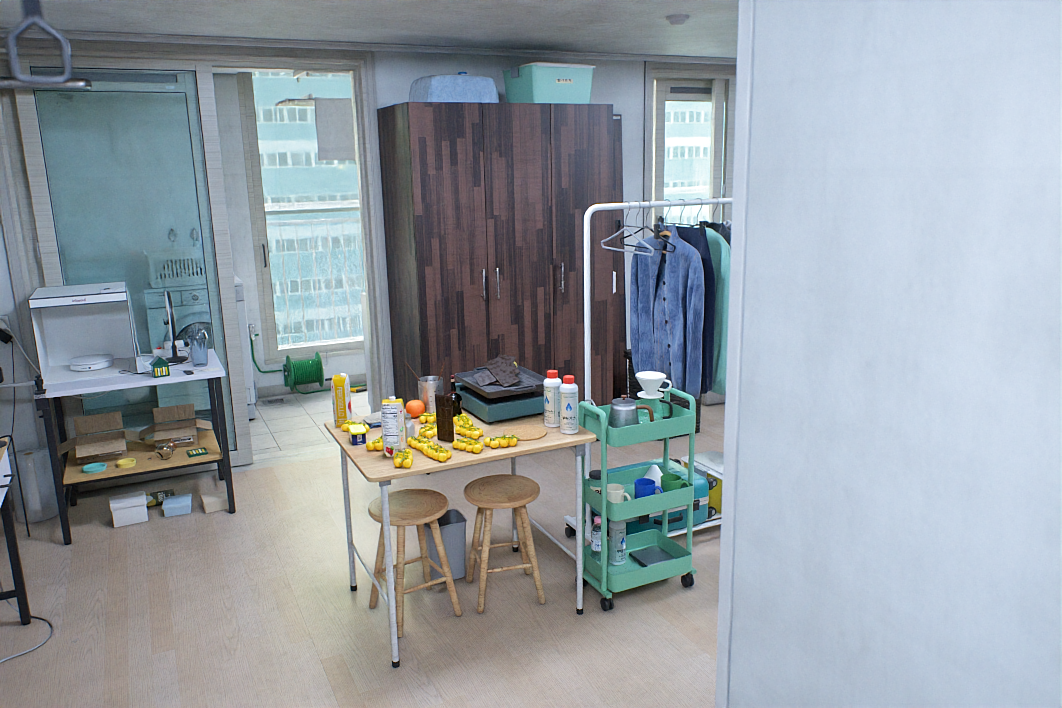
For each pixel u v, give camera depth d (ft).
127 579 11.465
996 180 3.494
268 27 12.624
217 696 8.881
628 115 17.533
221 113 18.755
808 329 4.587
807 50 4.351
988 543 3.736
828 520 4.625
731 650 5.595
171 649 9.770
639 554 11.094
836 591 4.635
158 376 12.682
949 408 3.834
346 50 14.728
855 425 4.363
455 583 11.160
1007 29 3.374
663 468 11.104
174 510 13.523
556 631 9.968
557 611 10.411
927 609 4.085
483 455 9.201
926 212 3.820
